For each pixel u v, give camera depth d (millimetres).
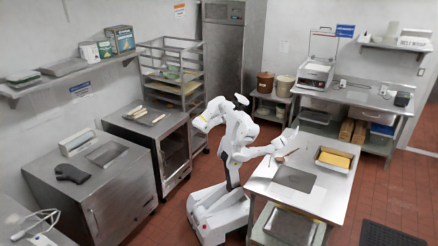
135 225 2800
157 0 3365
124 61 3144
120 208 2523
